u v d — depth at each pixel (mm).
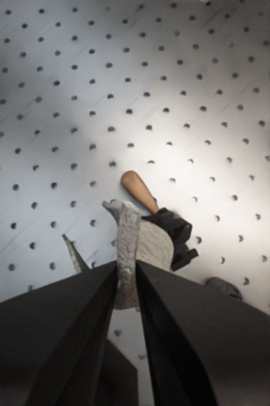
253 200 381
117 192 389
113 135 409
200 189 387
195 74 430
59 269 366
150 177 393
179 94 423
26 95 429
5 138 413
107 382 323
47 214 384
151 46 445
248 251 365
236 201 382
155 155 400
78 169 398
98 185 392
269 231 371
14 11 467
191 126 410
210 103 418
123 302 88
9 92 431
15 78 437
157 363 61
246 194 384
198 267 362
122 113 418
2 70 442
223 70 431
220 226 374
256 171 391
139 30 452
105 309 76
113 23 457
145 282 73
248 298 352
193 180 390
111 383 324
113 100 423
